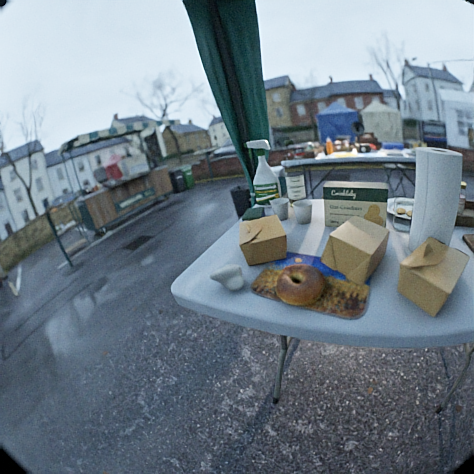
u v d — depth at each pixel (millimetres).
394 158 1408
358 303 282
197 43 638
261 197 783
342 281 340
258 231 464
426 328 186
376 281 314
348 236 339
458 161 196
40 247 4527
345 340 255
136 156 4375
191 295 406
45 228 4840
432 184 251
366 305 272
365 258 298
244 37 706
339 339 259
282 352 663
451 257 210
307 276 340
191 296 403
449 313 181
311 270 353
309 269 358
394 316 234
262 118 911
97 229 3532
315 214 644
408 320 215
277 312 320
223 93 848
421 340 186
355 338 244
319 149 2126
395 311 241
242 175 5828
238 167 5920
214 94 789
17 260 3760
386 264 344
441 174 227
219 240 621
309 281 324
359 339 241
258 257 449
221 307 361
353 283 326
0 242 3146
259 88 843
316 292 306
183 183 5815
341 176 3838
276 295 354
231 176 6178
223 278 380
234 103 882
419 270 225
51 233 5062
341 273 360
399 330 209
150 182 4724
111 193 3785
